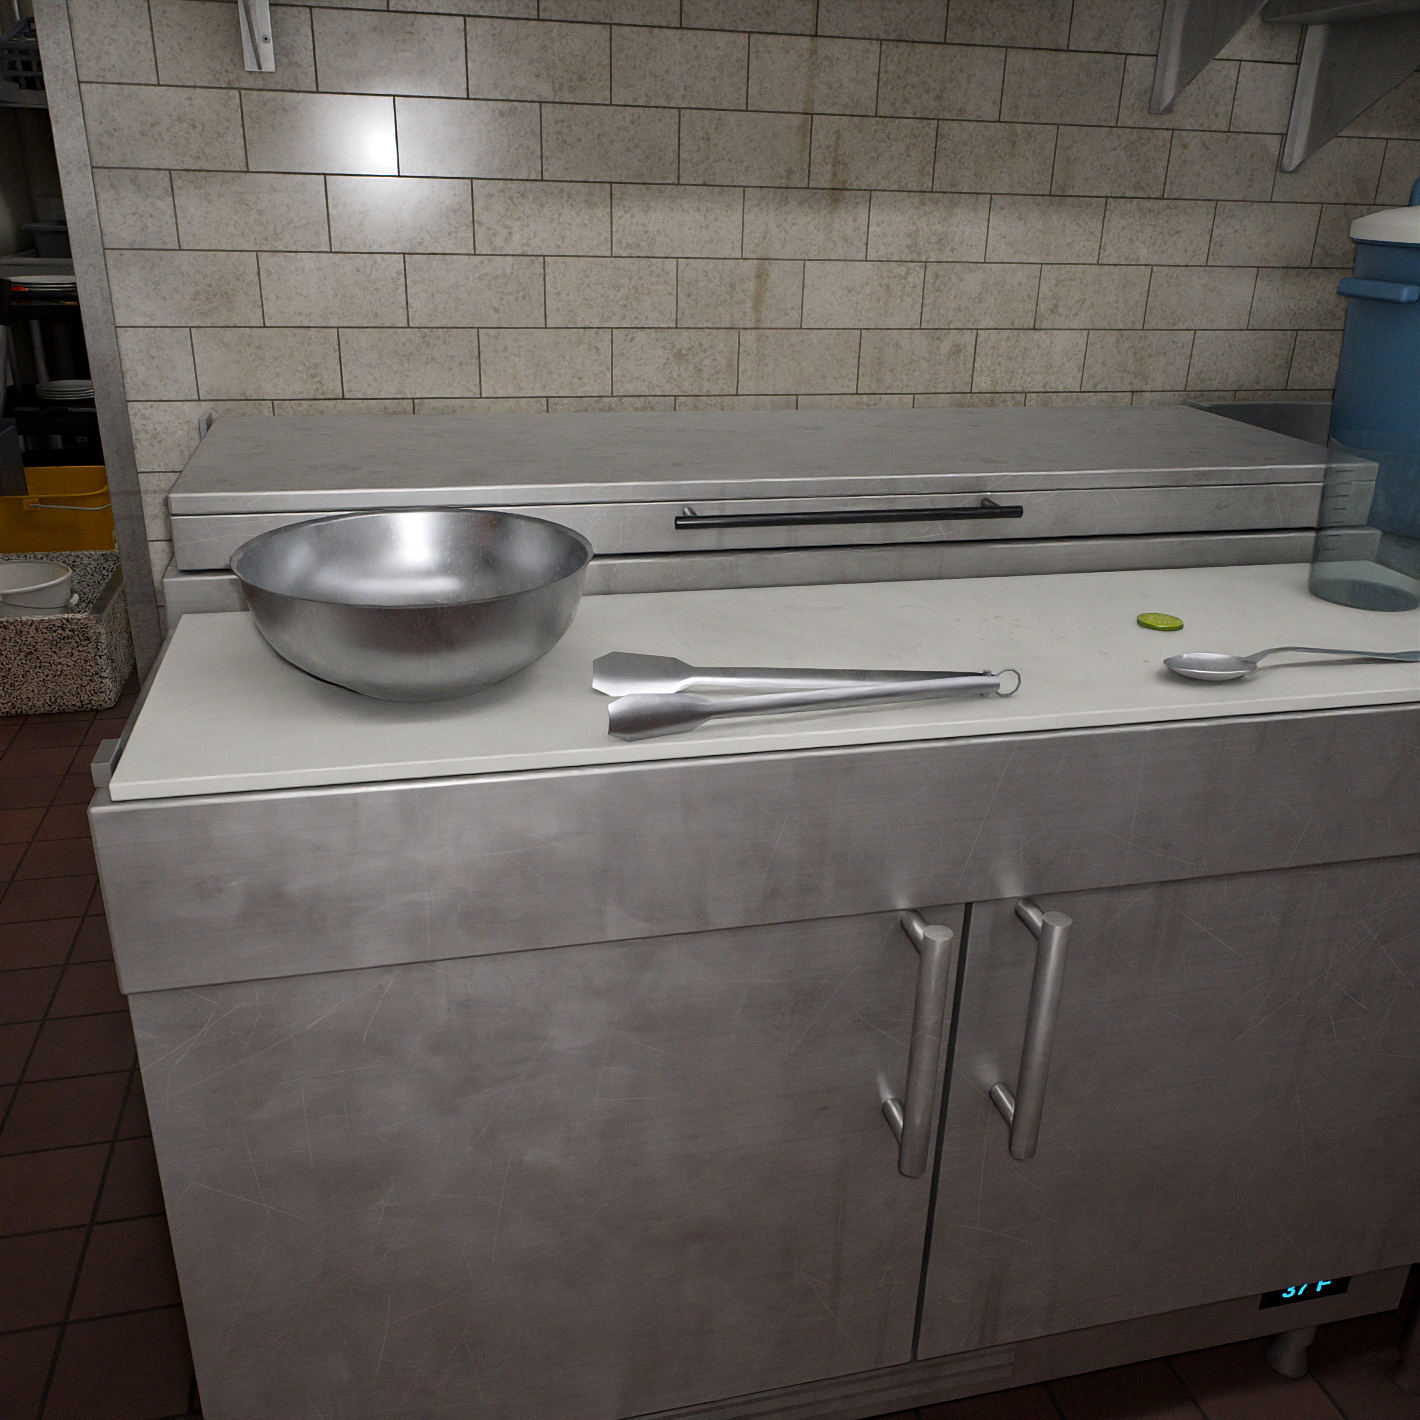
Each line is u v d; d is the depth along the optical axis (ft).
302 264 4.578
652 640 3.519
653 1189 3.381
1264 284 5.501
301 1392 3.361
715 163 4.779
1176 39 4.953
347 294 4.651
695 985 3.158
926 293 5.162
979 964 3.350
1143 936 3.449
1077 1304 3.975
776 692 3.191
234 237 4.493
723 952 3.140
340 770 2.727
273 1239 3.150
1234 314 5.521
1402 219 4.550
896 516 3.917
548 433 4.488
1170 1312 4.367
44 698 10.287
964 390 5.361
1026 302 5.277
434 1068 3.069
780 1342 3.723
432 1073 3.073
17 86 12.812
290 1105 3.013
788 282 5.013
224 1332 3.225
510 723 2.965
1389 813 3.472
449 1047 3.056
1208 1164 3.869
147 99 4.274
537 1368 3.531
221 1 4.217
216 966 2.813
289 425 4.488
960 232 5.099
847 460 4.203
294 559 3.282
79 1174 5.691
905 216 5.023
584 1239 3.391
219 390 4.673
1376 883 3.581
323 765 2.730
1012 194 5.090
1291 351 5.656
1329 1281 4.508
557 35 4.490
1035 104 4.976
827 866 3.099
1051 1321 3.977
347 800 2.736
